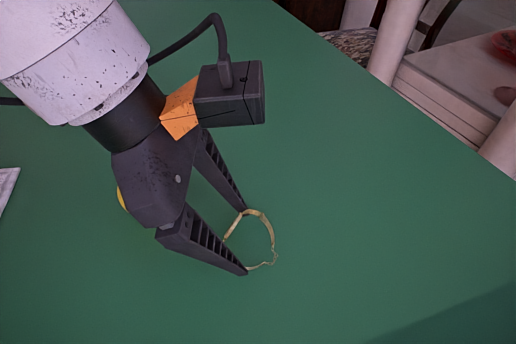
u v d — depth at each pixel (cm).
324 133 48.3
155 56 24.5
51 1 15.8
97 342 27.1
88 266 31.6
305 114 51.2
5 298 29.1
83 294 29.7
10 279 30.3
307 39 70.1
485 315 30.8
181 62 59.8
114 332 27.7
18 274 30.6
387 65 79.6
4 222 34.4
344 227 36.8
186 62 59.9
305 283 31.9
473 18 150.2
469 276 33.5
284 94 54.7
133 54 19.3
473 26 151.1
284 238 35.3
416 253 35.0
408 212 38.9
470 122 69.9
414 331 29.4
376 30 177.7
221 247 27.7
